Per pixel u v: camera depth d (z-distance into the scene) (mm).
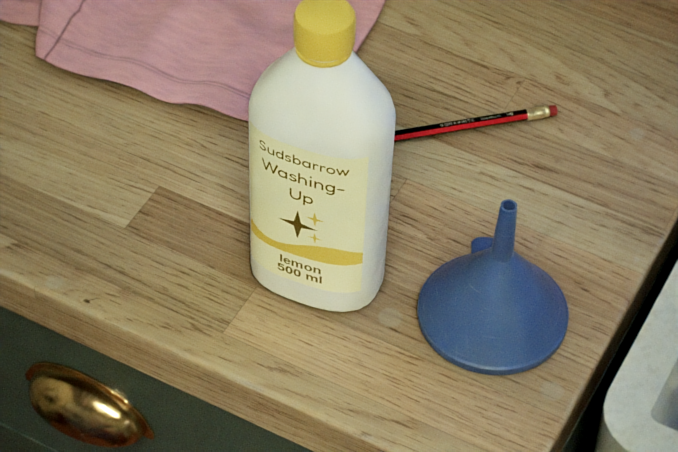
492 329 1047
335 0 950
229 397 1067
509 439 1026
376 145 980
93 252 1112
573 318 1086
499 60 1236
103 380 1181
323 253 1043
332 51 942
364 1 1267
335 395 1043
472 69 1229
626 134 1191
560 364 1062
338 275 1055
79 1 1236
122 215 1133
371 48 1241
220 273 1103
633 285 1104
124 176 1155
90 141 1175
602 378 1108
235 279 1100
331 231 1027
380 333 1075
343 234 1027
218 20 1236
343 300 1073
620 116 1202
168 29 1232
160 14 1243
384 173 1007
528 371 1058
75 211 1134
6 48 1233
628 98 1214
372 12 1259
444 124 1183
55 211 1134
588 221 1139
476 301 1047
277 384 1048
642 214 1144
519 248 1122
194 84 1204
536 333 1055
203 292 1093
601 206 1147
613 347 1100
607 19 1267
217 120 1191
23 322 1182
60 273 1100
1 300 1124
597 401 1129
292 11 1258
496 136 1187
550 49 1245
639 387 1052
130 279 1098
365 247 1041
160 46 1221
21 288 1101
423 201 1147
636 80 1226
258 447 1141
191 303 1087
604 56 1241
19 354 1215
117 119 1189
